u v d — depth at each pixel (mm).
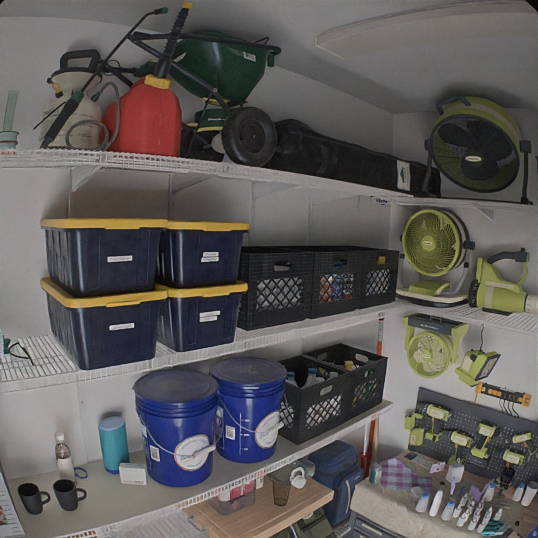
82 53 1058
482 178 1940
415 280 2460
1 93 1023
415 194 2044
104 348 1004
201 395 1346
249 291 1427
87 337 966
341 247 2235
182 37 1032
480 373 1714
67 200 1275
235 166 1236
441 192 2282
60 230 930
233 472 1476
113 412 1497
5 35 956
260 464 1543
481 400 2147
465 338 2229
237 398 1475
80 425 1404
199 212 1641
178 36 990
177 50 1229
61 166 1238
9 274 1171
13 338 1203
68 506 1092
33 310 1245
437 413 2269
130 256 1017
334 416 1837
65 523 1032
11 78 1032
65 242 939
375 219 2469
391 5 1058
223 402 1518
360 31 1213
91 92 1251
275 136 1333
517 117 1826
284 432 1751
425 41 1189
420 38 1173
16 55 1016
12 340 1178
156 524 1689
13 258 1174
